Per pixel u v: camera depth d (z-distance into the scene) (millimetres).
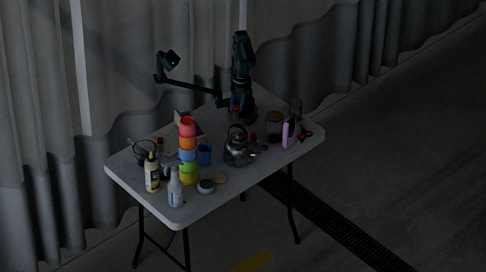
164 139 5033
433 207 5758
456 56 6818
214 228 5624
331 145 6140
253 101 5097
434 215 5711
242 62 4768
